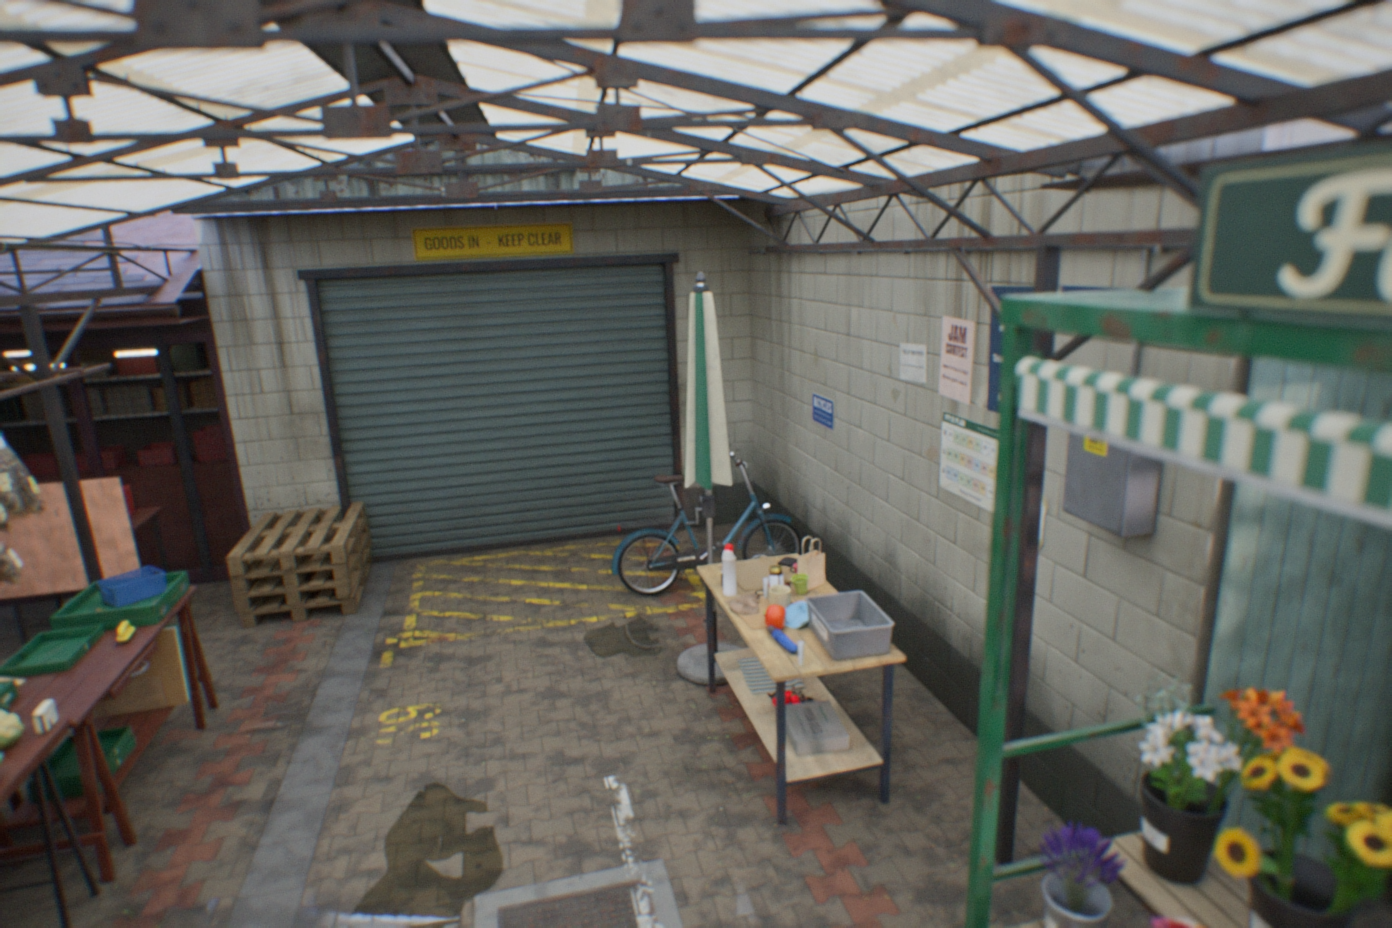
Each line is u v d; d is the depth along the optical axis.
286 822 3.899
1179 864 2.544
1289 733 2.378
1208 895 2.526
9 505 3.774
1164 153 2.782
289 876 3.549
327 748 4.491
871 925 3.180
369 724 4.712
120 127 3.524
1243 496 2.666
